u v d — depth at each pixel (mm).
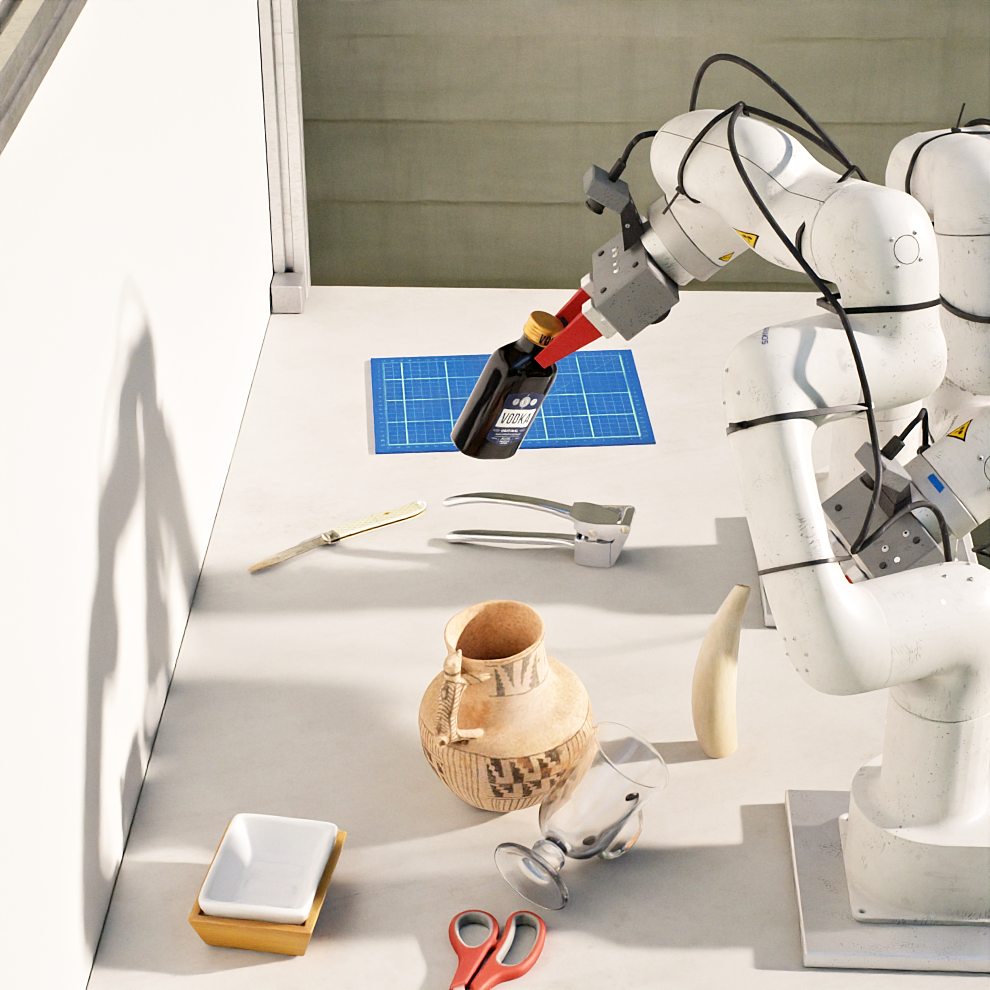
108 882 1867
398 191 3143
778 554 1700
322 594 2260
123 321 1886
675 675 2141
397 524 2373
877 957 1795
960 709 1754
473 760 1898
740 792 1992
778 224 1801
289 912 1787
